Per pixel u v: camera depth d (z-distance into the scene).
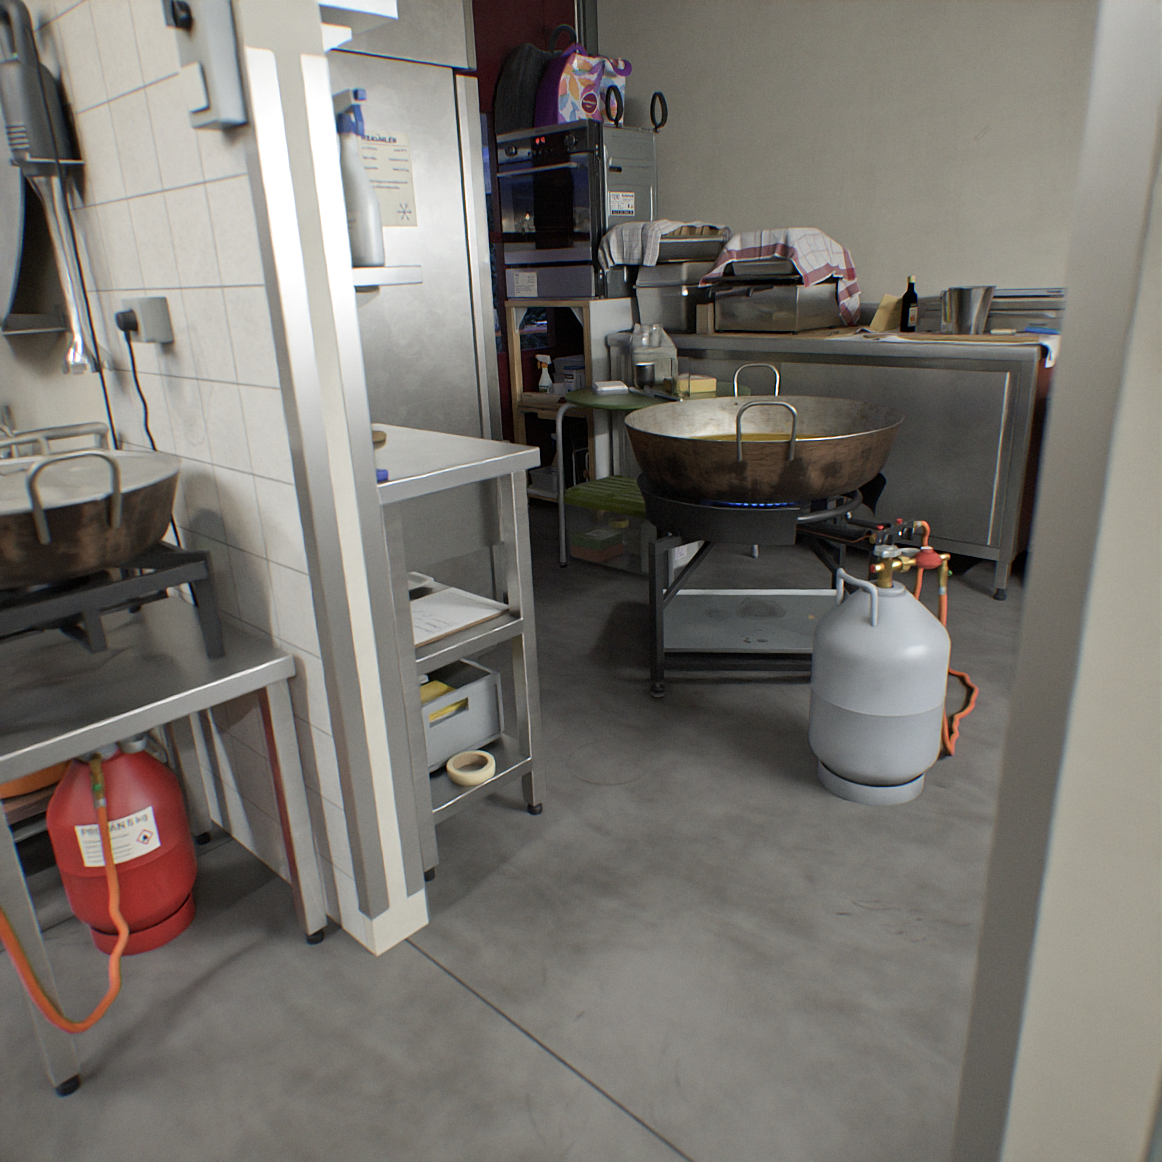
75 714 1.359
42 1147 1.342
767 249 3.600
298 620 1.538
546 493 4.640
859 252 3.927
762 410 3.019
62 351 1.987
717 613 2.950
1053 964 0.744
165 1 1.161
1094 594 0.645
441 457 1.786
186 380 1.589
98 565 1.367
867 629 1.967
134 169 1.508
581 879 1.876
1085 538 0.637
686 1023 1.511
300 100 1.258
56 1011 1.352
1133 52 0.545
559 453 3.655
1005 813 0.735
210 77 1.185
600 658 2.924
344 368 1.390
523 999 1.575
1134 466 0.605
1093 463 0.620
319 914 1.712
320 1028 1.533
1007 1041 0.792
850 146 3.831
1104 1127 0.752
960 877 1.833
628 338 4.088
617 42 4.486
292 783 1.608
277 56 1.223
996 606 3.207
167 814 1.683
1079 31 3.172
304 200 1.291
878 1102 1.356
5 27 1.573
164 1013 1.579
